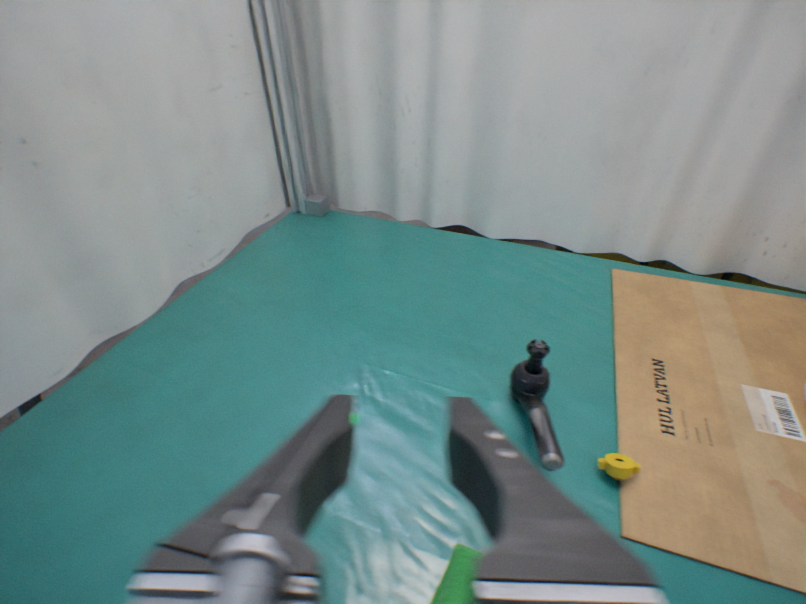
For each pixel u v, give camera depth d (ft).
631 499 1.478
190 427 1.756
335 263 2.685
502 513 0.413
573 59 2.213
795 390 1.830
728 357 1.986
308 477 0.452
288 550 0.355
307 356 2.059
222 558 0.312
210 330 2.217
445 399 1.844
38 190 1.736
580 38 2.154
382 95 2.686
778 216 2.288
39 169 1.711
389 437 1.702
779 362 1.956
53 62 1.672
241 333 2.195
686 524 1.410
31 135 1.653
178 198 2.347
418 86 2.564
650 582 0.332
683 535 1.384
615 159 2.364
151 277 2.287
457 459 0.515
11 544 1.413
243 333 2.195
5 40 1.512
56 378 1.952
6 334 1.737
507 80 2.326
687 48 2.029
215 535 0.367
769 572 1.297
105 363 2.047
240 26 2.480
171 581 0.331
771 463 1.572
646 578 0.335
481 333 2.162
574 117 2.362
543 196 2.679
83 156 1.835
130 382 1.951
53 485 1.571
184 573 0.337
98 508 1.501
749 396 1.810
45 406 1.853
